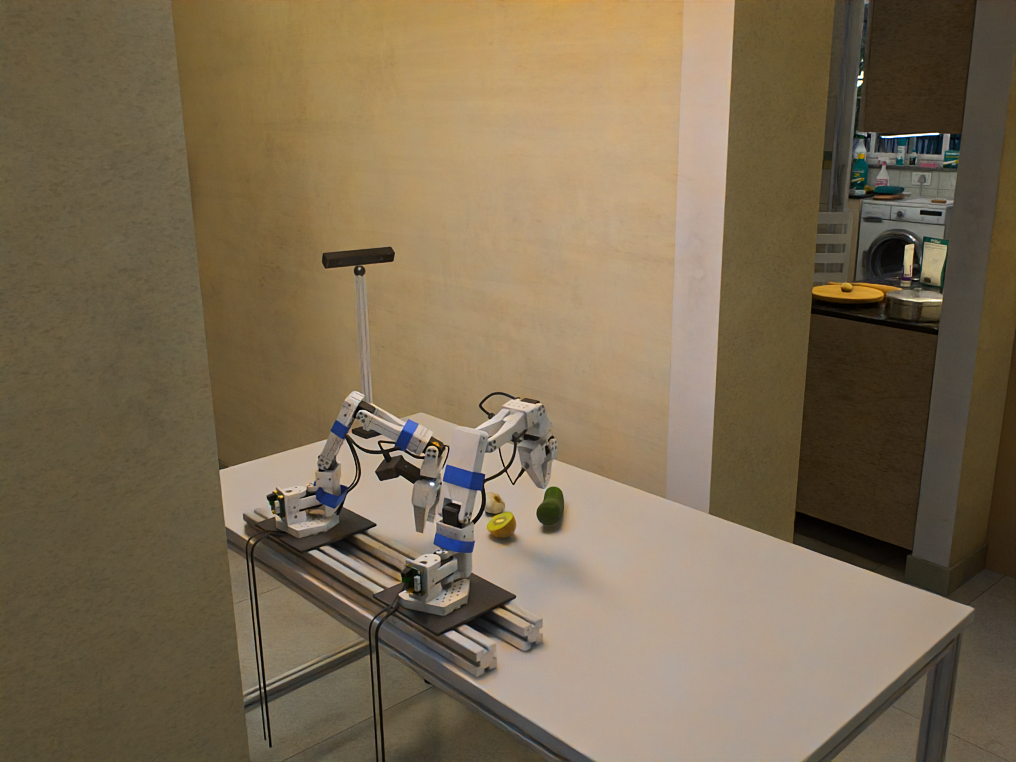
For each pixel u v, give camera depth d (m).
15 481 1.113
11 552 1.127
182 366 1.220
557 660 1.387
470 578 1.532
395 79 2.637
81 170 1.092
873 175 7.230
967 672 2.680
